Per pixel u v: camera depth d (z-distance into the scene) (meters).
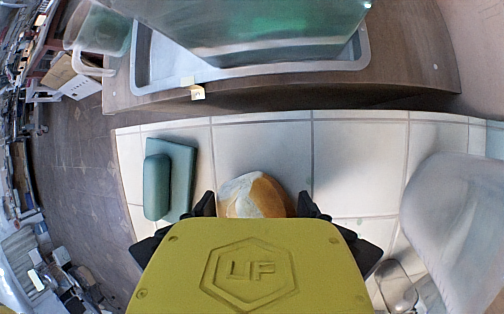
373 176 0.172
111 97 0.297
